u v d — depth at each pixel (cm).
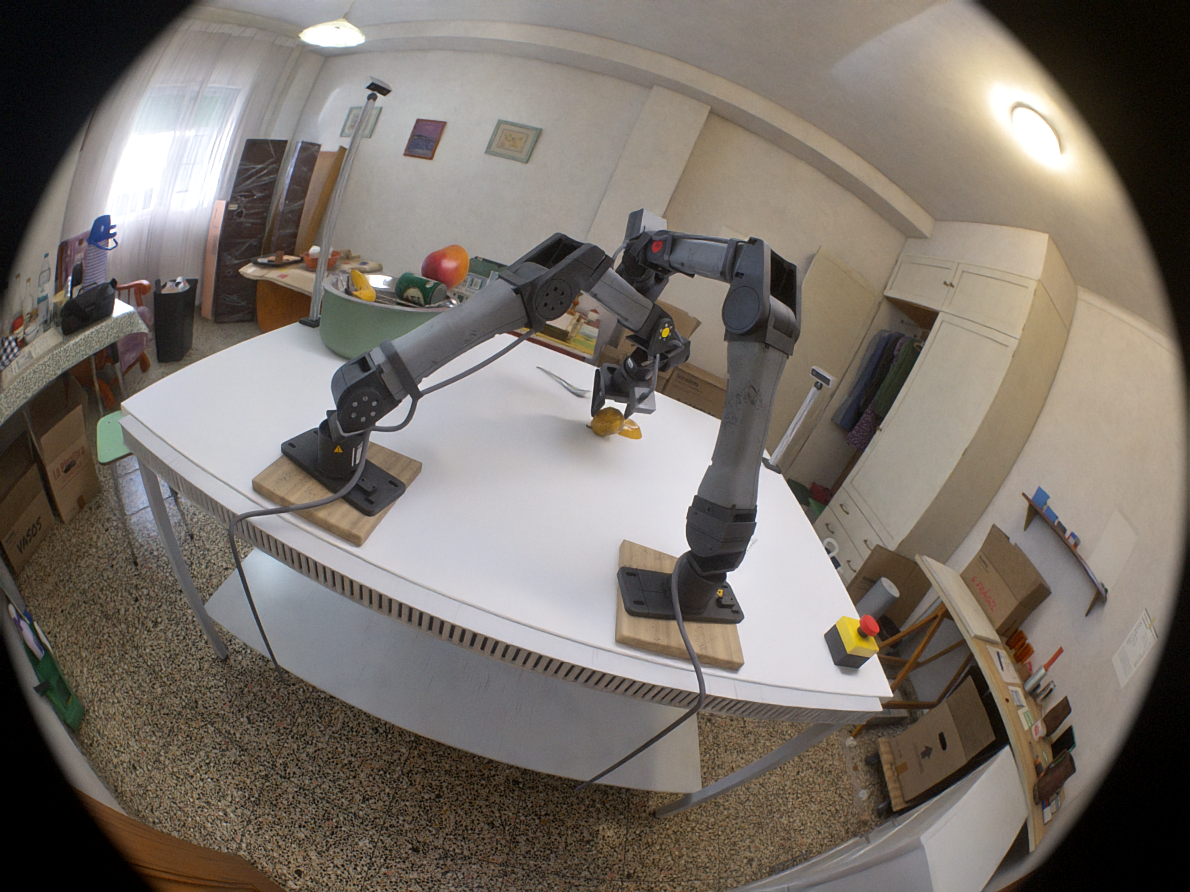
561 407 95.8
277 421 52.0
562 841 77.6
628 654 43.9
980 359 142.6
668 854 79.5
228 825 38.2
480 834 72.7
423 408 72.3
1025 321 107.0
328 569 38.2
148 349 159.3
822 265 232.9
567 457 77.0
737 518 46.7
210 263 201.0
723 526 44.2
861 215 220.7
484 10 137.1
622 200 235.3
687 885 70.0
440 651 95.9
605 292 54.5
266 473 41.0
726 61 145.1
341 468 44.5
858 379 266.5
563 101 210.0
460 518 52.6
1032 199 68.5
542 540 55.3
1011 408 129.5
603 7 121.1
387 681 82.3
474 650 41.6
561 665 41.7
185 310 156.8
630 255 64.5
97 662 39.0
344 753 76.6
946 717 95.3
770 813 96.3
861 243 231.5
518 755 79.4
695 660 42.0
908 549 176.8
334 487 43.6
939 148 104.6
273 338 72.3
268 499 40.2
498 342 121.0
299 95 183.8
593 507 66.5
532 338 171.2
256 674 80.3
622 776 82.2
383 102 207.9
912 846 29.0
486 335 47.5
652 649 44.9
